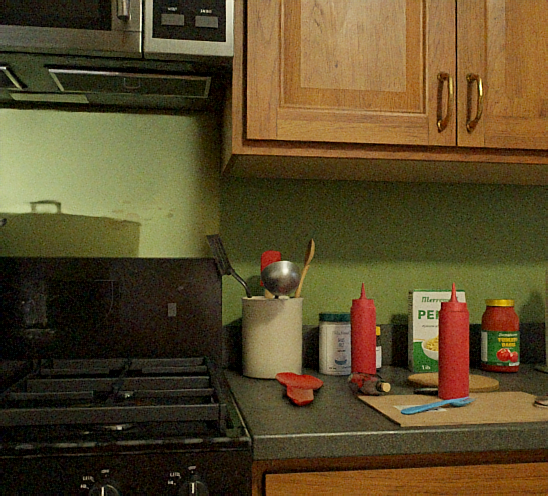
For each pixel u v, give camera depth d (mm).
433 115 1278
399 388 1268
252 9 1229
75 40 1116
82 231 1492
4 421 865
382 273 1600
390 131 1265
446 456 994
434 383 1269
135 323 1382
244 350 1393
